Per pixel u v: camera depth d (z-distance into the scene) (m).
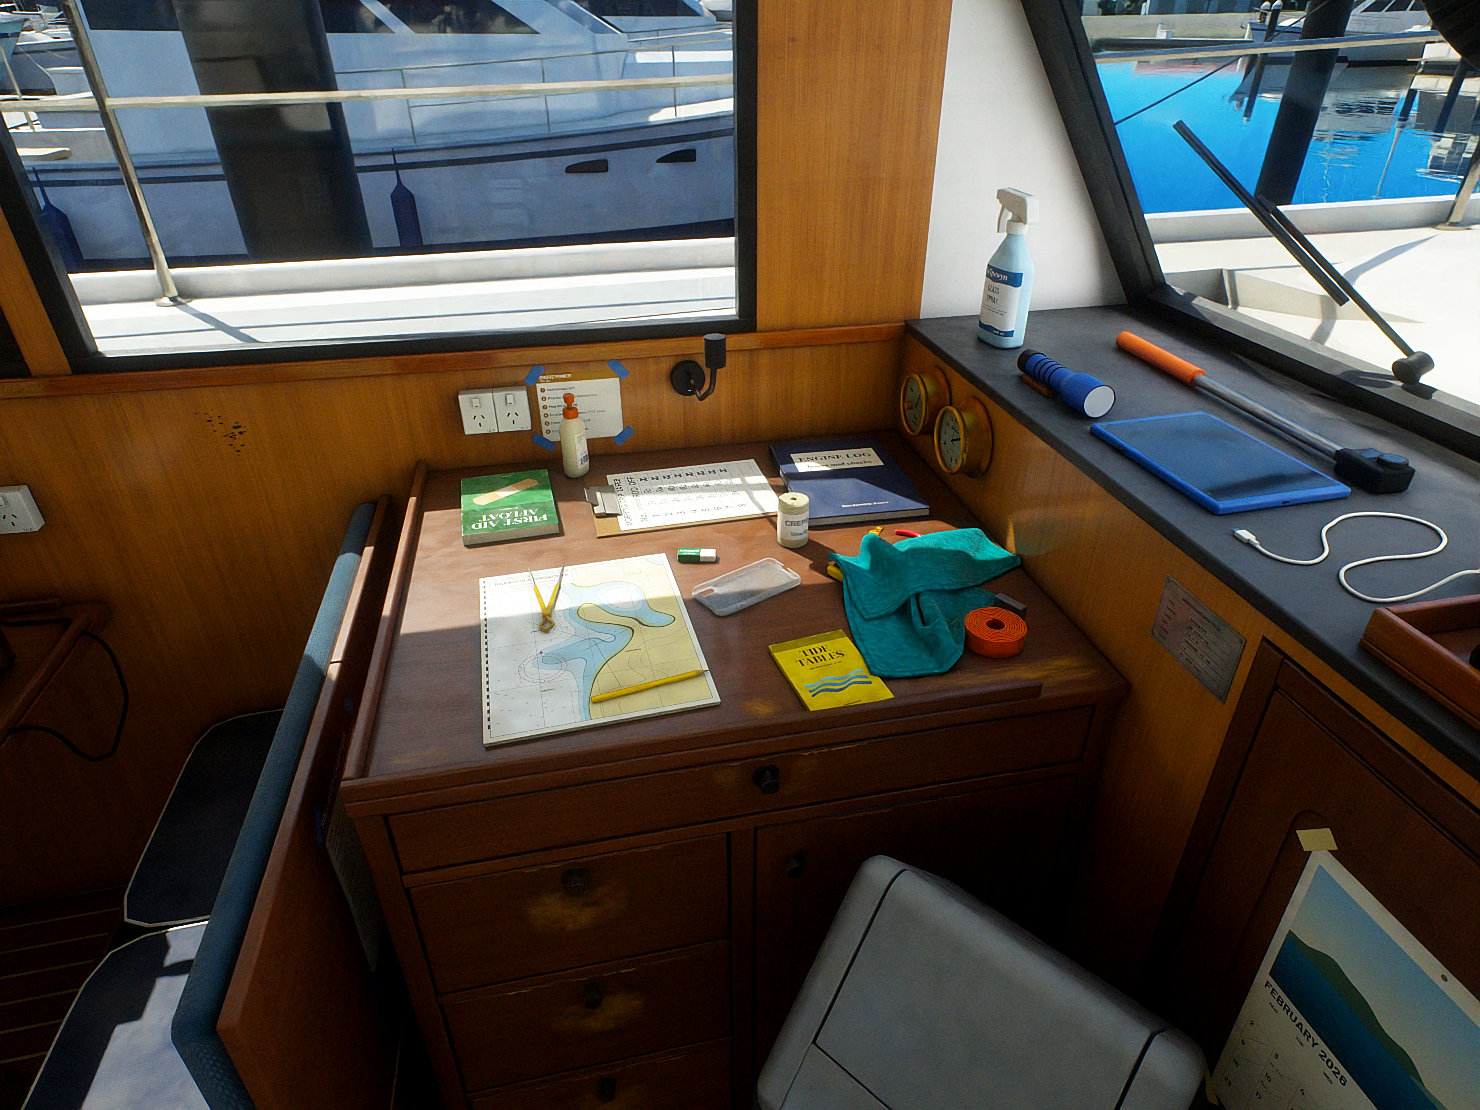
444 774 0.937
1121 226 1.590
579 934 1.130
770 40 1.392
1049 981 0.832
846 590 1.250
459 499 1.523
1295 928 0.877
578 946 1.141
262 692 1.790
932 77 1.470
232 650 1.729
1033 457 1.266
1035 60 1.491
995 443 1.373
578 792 1.007
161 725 1.780
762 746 1.014
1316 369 1.317
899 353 1.708
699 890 1.137
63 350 1.402
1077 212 1.641
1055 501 1.221
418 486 1.518
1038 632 1.185
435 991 1.131
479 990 1.142
